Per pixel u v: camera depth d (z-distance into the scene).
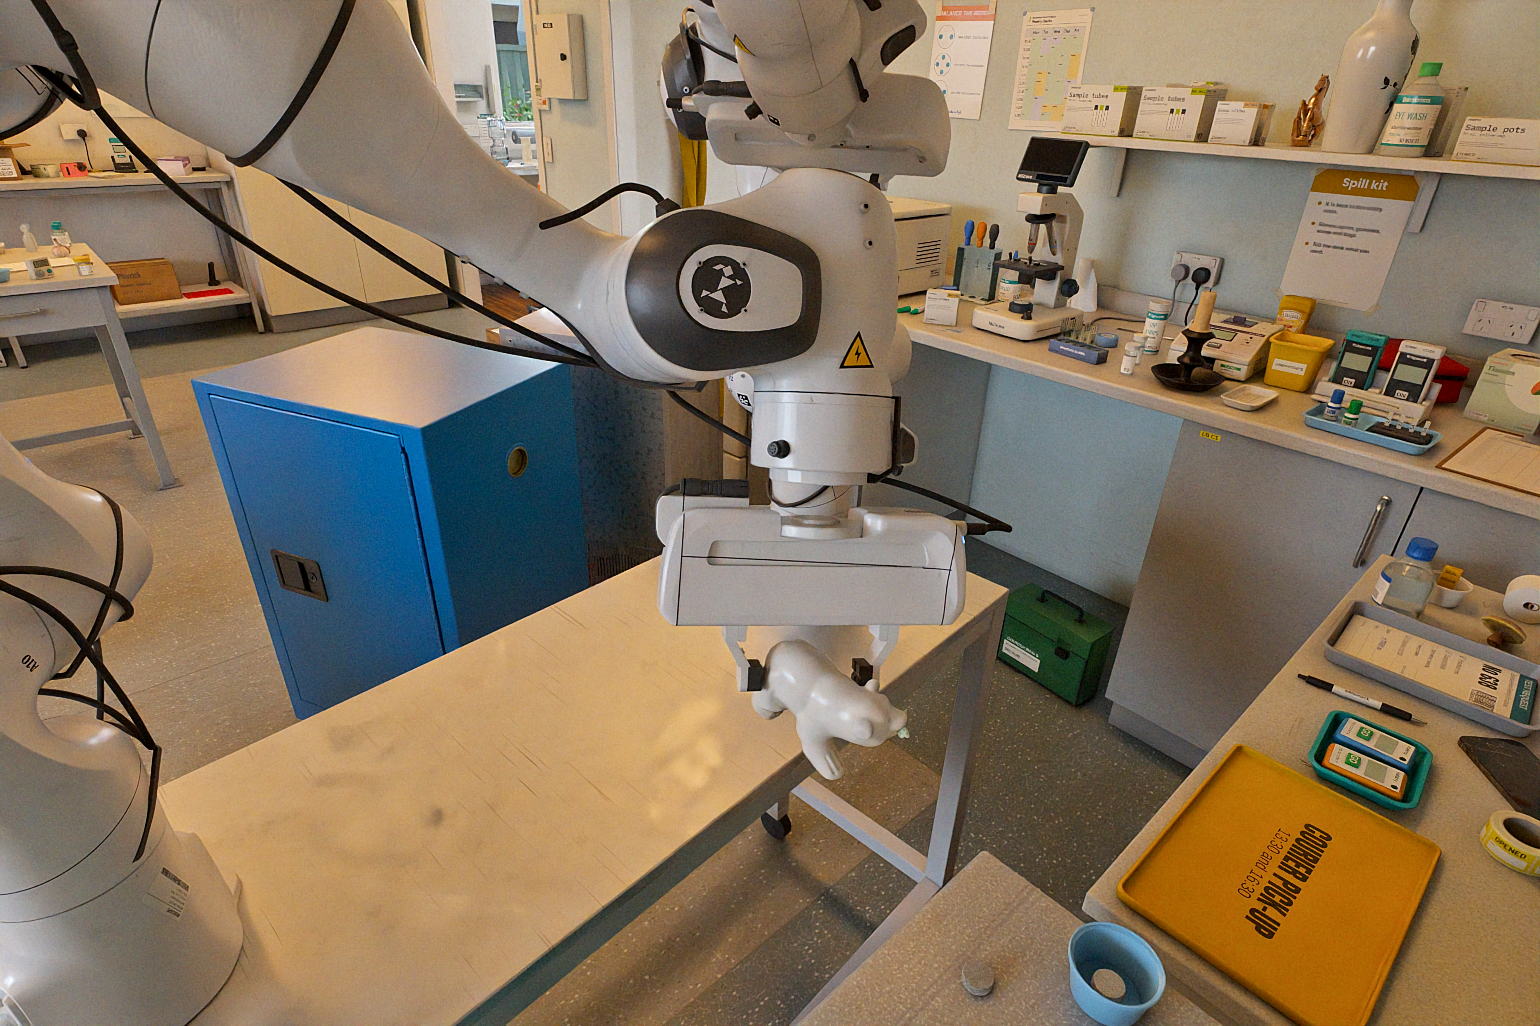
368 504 1.602
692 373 0.460
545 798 0.819
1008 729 2.113
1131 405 2.426
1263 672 1.740
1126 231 2.288
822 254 0.470
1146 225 2.244
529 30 4.123
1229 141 1.804
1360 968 0.718
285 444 1.621
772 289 0.445
